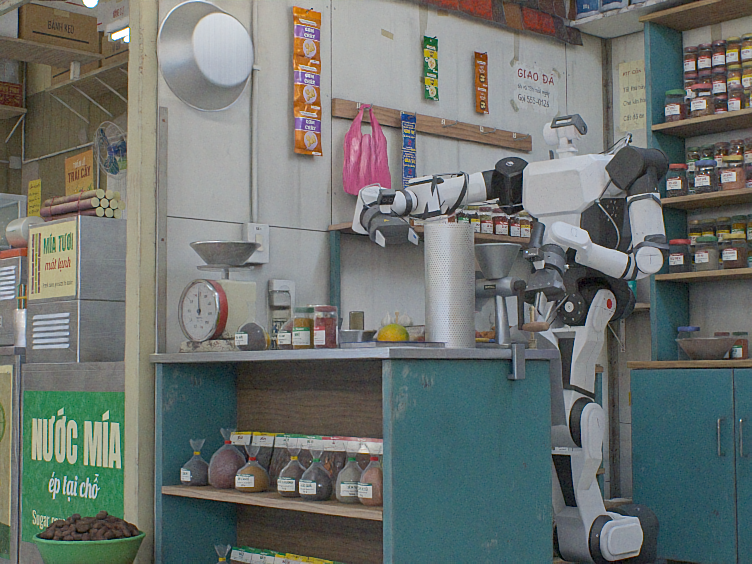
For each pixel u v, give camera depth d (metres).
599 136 5.002
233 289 3.441
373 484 2.888
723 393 4.173
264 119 3.847
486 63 4.529
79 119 9.240
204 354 3.287
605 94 5.041
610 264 3.385
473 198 3.721
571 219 3.507
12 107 9.482
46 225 4.087
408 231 3.379
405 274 4.220
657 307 4.564
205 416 3.563
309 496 3.016
